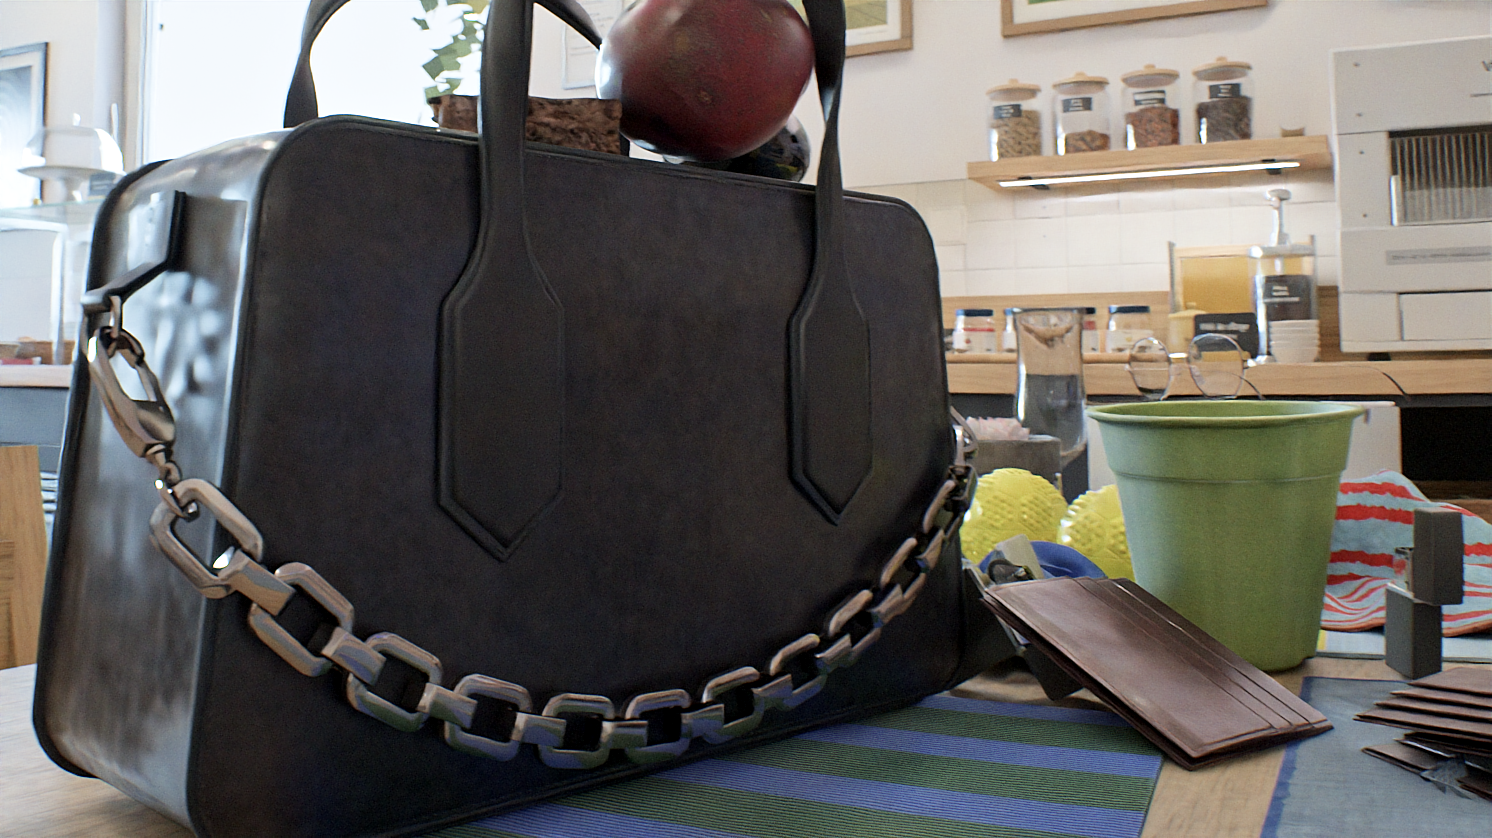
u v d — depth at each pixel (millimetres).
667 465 427
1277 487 565
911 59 2969
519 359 384
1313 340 1988
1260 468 563
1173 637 505
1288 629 572
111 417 343
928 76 2946
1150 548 599
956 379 2165
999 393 2172
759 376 459
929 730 481
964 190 2882
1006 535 808
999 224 2837
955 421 551
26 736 474
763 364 461
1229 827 375
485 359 376
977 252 2855
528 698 374
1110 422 605
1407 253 1932
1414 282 1924
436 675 354
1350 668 580
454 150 384
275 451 338
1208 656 499
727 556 443
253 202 342
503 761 367
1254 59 2621
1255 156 2407
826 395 476
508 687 369
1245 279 2527
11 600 816
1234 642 575
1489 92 2024
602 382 411
